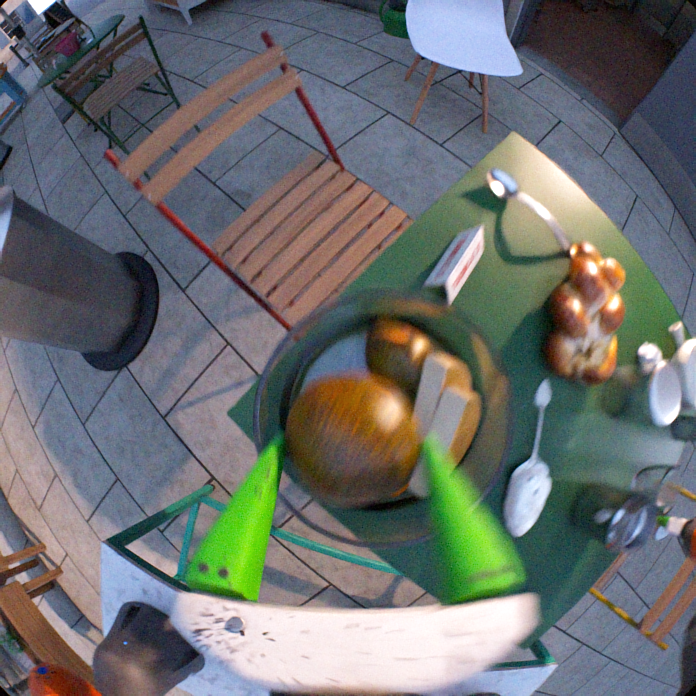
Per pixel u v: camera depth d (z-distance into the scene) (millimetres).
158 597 477
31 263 587
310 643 69
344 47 1392
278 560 1073
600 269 397
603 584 572
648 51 1504
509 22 1172
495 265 453
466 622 71
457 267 399
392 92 1316
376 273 459
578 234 455
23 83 1987
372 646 68
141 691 252
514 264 452
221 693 431
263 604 91
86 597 1046
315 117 642
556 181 469
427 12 838
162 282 1232
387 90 1319
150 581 482
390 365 356
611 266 384
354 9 1474
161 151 474
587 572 377
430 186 1234
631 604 905
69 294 766
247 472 1123
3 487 1144
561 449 414
